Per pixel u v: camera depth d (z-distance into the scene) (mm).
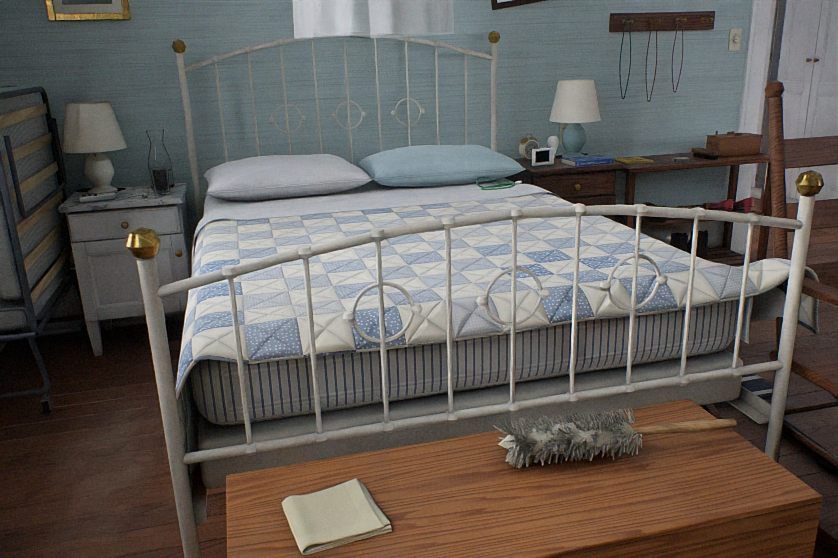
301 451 1585
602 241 2104
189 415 1539
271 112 3293
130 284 2971
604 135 3754
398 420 1521
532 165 3354
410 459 1377
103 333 3293
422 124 3490
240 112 3259
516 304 1625
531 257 1968
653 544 1159
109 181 3035
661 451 1376
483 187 2969
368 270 1901
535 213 1449
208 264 1998
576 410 1743
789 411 1921
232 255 2071
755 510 1197
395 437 1636
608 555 1141
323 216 2543
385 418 1508
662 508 1208
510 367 1662
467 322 1581
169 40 3098
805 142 1835
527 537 1148
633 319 1593
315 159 2963
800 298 1685
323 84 3316
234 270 1326
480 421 1682
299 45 3239
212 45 3147
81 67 3042
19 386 2782
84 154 3145
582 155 3535
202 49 3141
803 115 4952
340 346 1500
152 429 2427
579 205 1471
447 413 1545
